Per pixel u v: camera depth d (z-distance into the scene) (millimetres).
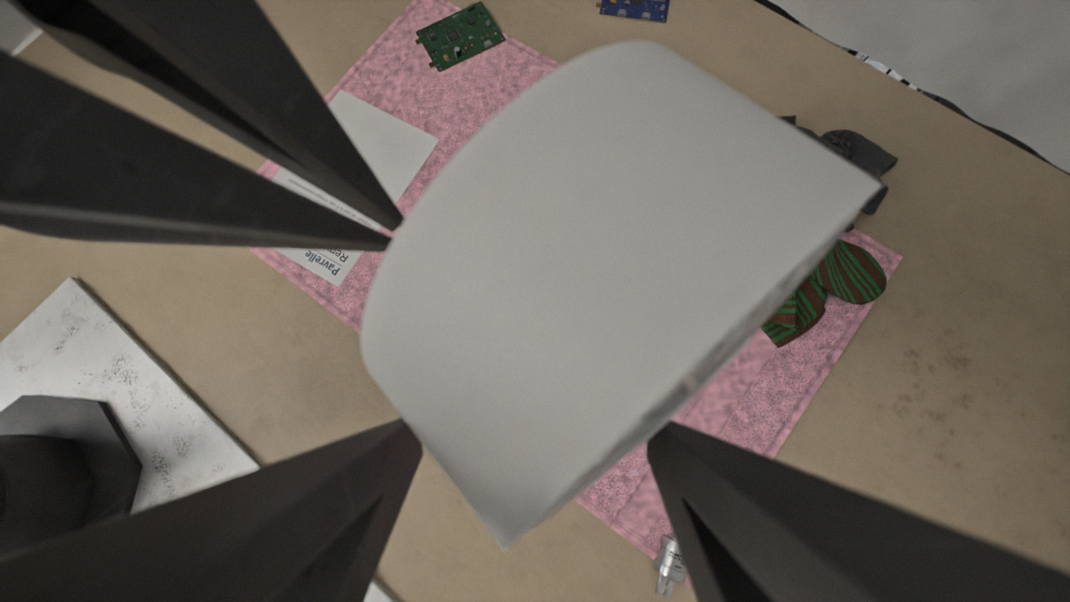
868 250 493
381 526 79
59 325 515
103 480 463
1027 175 508
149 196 64
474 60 575
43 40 623
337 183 87
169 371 504
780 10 960
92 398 493
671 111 57
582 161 54
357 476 70
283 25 609
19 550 404
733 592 64
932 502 436
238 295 521
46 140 56
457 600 437
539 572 439
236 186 71
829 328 475
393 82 574
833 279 471
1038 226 494
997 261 487
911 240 497
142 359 500
